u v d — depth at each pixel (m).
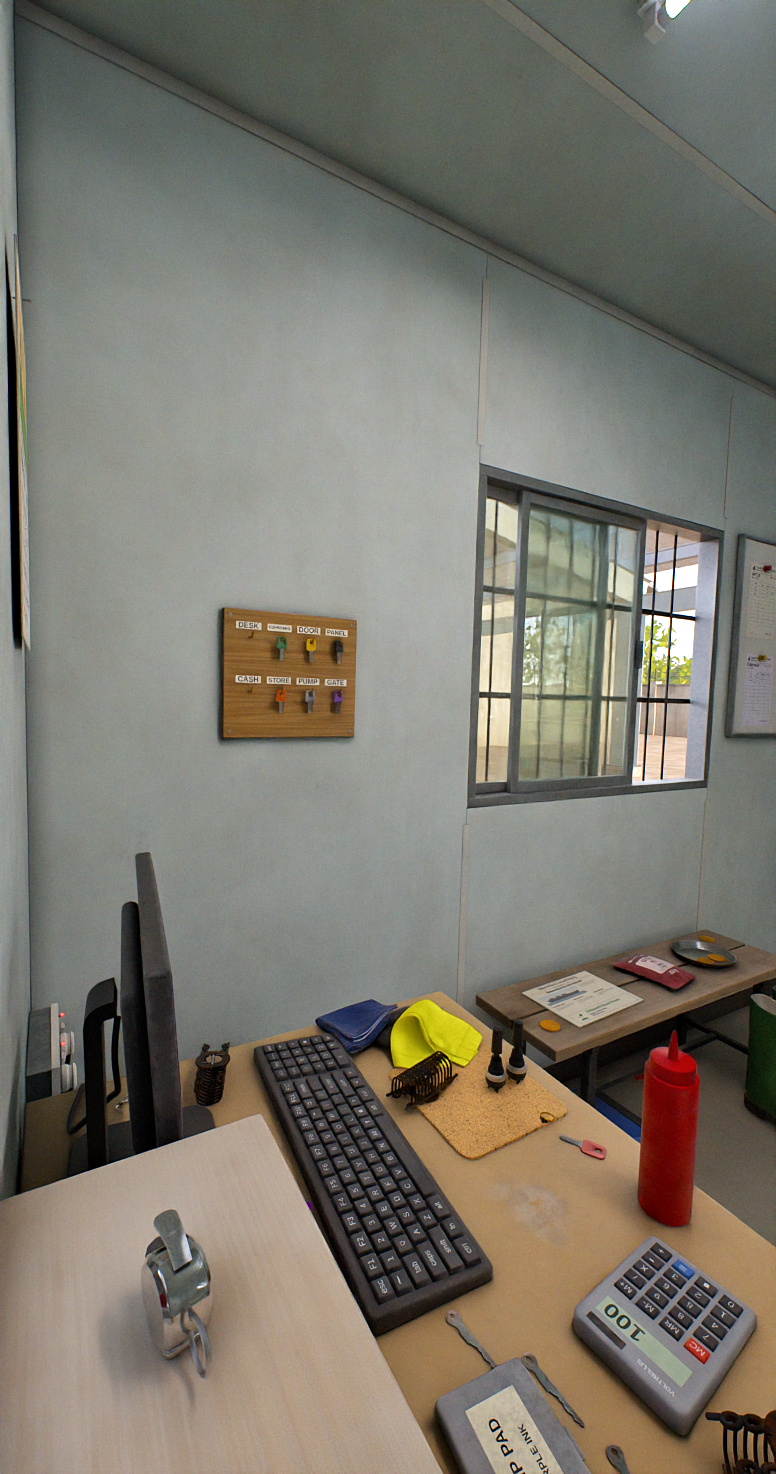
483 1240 0.613
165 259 1.226
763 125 1.275
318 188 1.373
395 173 1.414
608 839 2.045
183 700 1.310
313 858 1.496
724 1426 0.434
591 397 1.849
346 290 1.426
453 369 1.592
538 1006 1.681
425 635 1.611
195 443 1.282
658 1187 0.637
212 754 1.351
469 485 1.646
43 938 1.209
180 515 1.278
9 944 0.625
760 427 2.304
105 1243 0.389
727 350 2.082
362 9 1.079
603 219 1.533
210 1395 0.306
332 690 1.465
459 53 1.148
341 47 1.143
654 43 1.053
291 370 1.374
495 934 1.820
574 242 1.612
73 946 1.238
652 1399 0.467
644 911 2.174
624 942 2.130
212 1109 0.797
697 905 2.336
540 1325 0.531
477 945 1.787
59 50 1.111
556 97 1.227
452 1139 0.748
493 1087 0.840
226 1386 0.310
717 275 1.722
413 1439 0.290
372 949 1.603
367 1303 0.527
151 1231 0.398
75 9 1.090
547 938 1.933
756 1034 1.872
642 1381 0.474
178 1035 1.360
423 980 1.696
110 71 1.153
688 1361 0.489
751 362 2.151
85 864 1.237
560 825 1.924
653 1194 0.642
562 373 1.783
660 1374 0.478
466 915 1.755
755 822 2.499
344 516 1.467
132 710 1.260
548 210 1.509
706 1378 0.477
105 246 1.171
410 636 1.588
